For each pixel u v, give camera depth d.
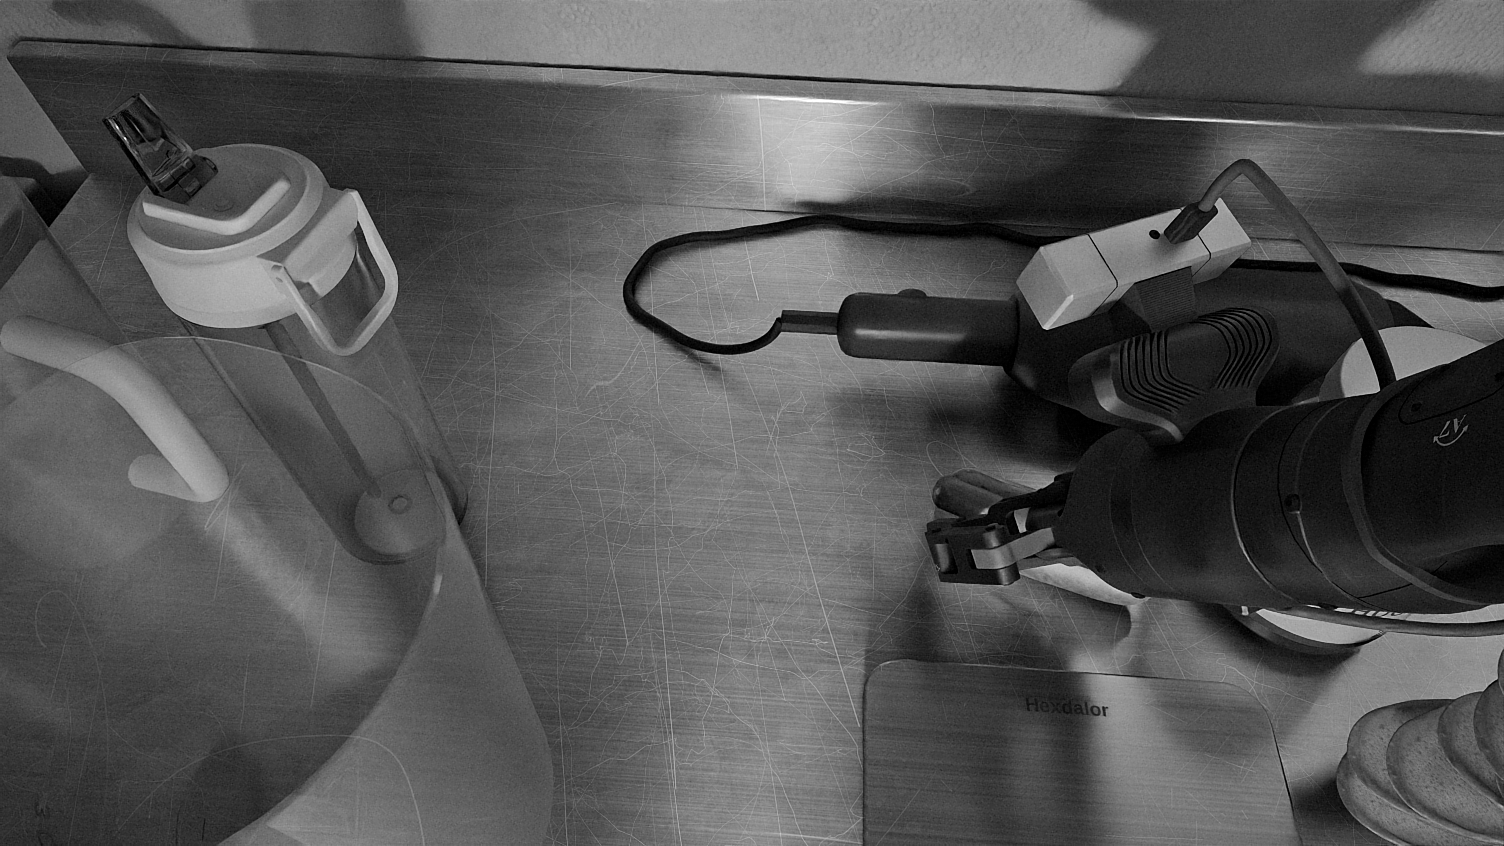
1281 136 0.613
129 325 0.621
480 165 0.680
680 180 0.678
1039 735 0.446
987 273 0.659
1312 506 0.282
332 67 0.629
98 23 0.637
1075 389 0.354
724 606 0.504
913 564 0.521
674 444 0.568
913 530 0.534
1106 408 0.344
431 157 0.677
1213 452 0.327
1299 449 0.292
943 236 0.682
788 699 0.474
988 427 0.578
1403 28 0.575
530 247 0.670
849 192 0.676
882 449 0.567
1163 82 0.616
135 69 0.634
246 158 0.355
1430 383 0.259
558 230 0.681
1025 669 0.466
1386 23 0.573
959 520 0.466
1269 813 0.426
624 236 0.678
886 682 0.461
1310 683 0.482
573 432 0.572
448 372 0.600
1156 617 0.503
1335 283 0.308
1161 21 0.582
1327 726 0.469
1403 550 0.251
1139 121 0.611
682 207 0.698
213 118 0.663
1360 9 0.567
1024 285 0.366
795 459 0.562
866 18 0.595
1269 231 0.677
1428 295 0.651
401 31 0.625
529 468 0.556
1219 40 0.590
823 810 0.442
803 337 0.621
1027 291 0.365
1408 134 0.605
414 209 0.693
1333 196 0.648
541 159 0.671
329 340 0.363
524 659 0.485
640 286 0.648
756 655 0.488
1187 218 0.348
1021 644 0.493
